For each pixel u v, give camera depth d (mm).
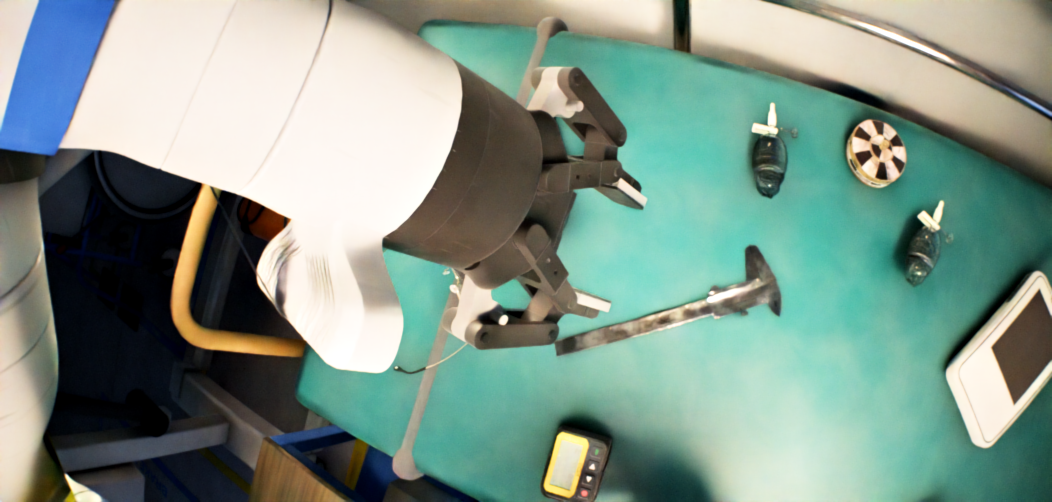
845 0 440
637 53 517
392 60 127
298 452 739
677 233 476
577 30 786
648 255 482
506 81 562
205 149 106
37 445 127
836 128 434
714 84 484
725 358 443
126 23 73
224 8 90
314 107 115
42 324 112
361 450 1232
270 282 171
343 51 117
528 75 553
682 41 541
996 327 323
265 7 99
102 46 72
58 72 65
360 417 556
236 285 1470
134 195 1272
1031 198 334
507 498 488
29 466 133
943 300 370
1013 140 451
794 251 435
